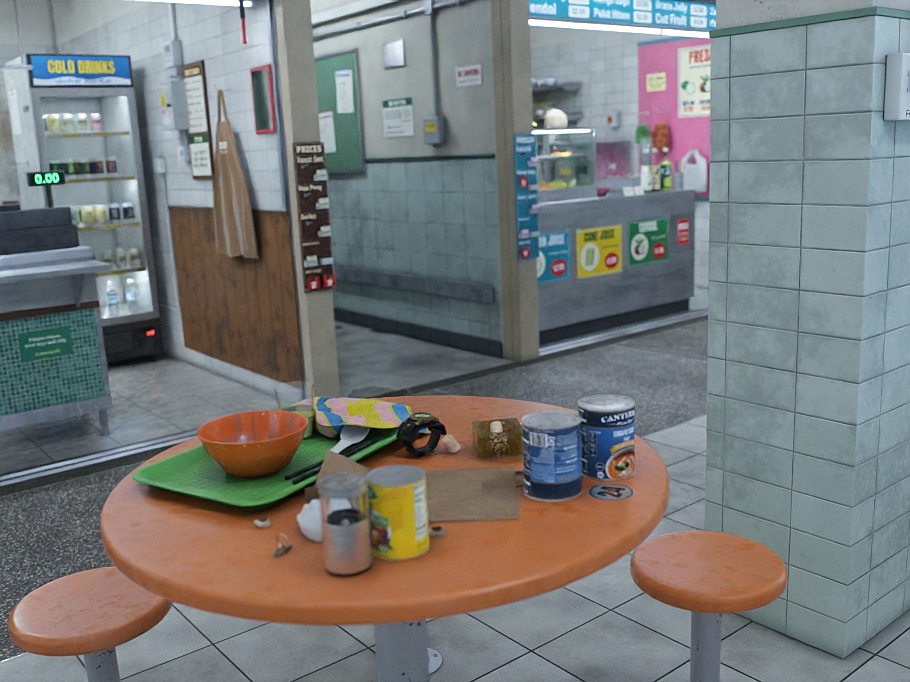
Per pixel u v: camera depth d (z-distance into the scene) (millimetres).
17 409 3978
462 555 1145
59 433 4330
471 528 1225
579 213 5783
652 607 2459
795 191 2056
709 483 2395
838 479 2093
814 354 2088
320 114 6601
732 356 2269
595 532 1194
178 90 5003
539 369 5140
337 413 1763
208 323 5356
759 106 2090
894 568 2272
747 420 2266
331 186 6678
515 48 4961
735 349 2259
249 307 4867
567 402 4458
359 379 5105
